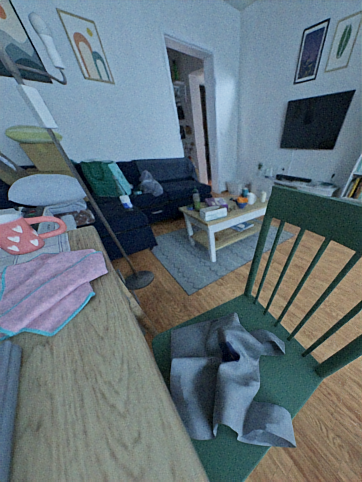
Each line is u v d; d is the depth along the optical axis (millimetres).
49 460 129
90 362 186
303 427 667
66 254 313
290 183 2490
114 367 182
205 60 2456
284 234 2072
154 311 1113
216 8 2104
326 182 2325
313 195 316
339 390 769
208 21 2119
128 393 164
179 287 1300
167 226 2235
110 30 1674
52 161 1393
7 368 167
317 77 1996
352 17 1609
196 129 3628
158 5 1790
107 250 1418
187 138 3954
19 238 336
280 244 1875
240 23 2345
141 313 734
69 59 1607
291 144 2515
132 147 2277
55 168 1424
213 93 2613
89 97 1808
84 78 1722
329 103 1981
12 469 125
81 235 435
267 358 462
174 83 3196
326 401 735
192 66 2896
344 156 2144
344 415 698
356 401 736
